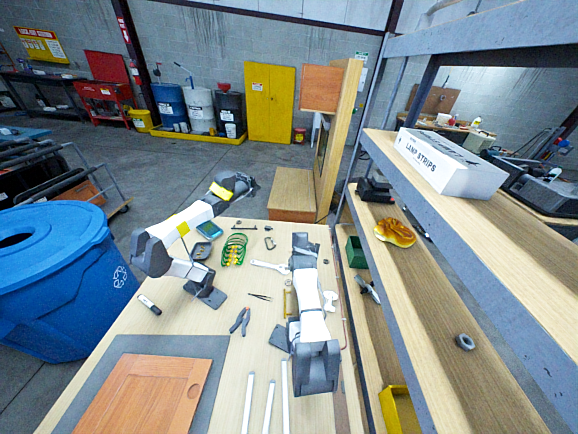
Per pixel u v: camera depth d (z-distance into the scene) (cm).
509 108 499.4
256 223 123.6
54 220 110.3
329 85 149.9
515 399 40.3
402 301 55.1
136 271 180.7
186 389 58.3
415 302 55.3
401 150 66.3
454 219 37.9
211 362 64.4
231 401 59.0
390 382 65.4
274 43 419.9
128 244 203.5
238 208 271.7
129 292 138.7
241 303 82.7
